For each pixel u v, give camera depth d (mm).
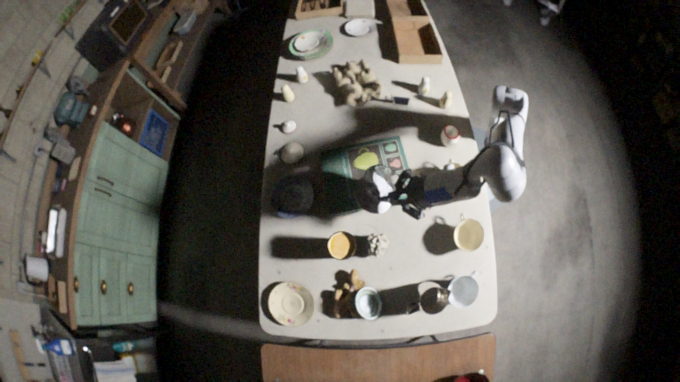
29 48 500
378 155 798
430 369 568
